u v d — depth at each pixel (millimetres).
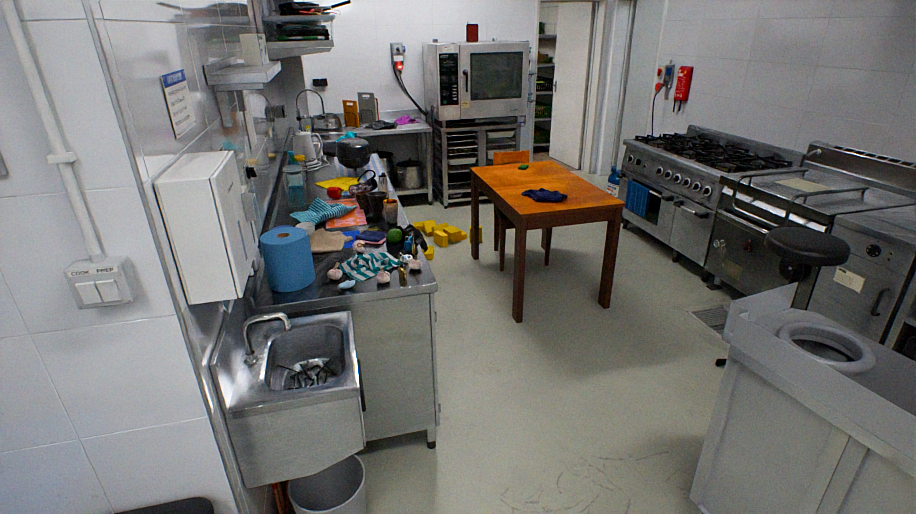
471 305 3408
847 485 1257
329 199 2765
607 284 3253
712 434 1659
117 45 925
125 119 924
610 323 3173
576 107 6320
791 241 2328
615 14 5478
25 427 1108
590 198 3101
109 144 920
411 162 5229
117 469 1214
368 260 1983
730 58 4002
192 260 1098
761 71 3730
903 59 2793
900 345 2459
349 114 4987
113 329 1067
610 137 6050
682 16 4474
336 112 5251
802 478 1394
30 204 927
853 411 1155
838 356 1525
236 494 1342
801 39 3383
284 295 1815
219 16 1921
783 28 3505
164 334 1101
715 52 4148
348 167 3274
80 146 909
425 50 4989
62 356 1063
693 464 2147
